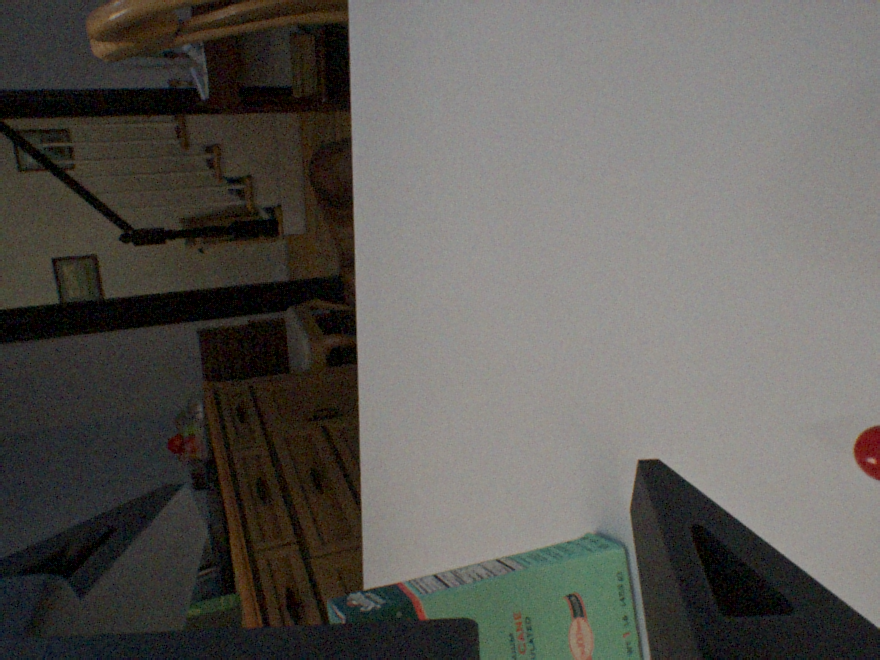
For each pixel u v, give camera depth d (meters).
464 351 0.647
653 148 0.370
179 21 1.117
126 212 5.766
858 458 0.254
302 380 3.101
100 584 0.109
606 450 0.447
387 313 0.864
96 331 3.554
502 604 0.409
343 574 2.021
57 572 0.120
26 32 3.037
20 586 0.097
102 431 3.641
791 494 0.312
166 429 3.668
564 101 0.443
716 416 0.350
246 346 3.811
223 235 5.210
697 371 0.359
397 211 0.780
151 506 0.134
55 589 0.098
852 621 0.112
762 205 0.308
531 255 0.507
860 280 0.268
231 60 2.887
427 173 0.680
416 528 0.861
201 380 3.859
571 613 0.420
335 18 1.416
